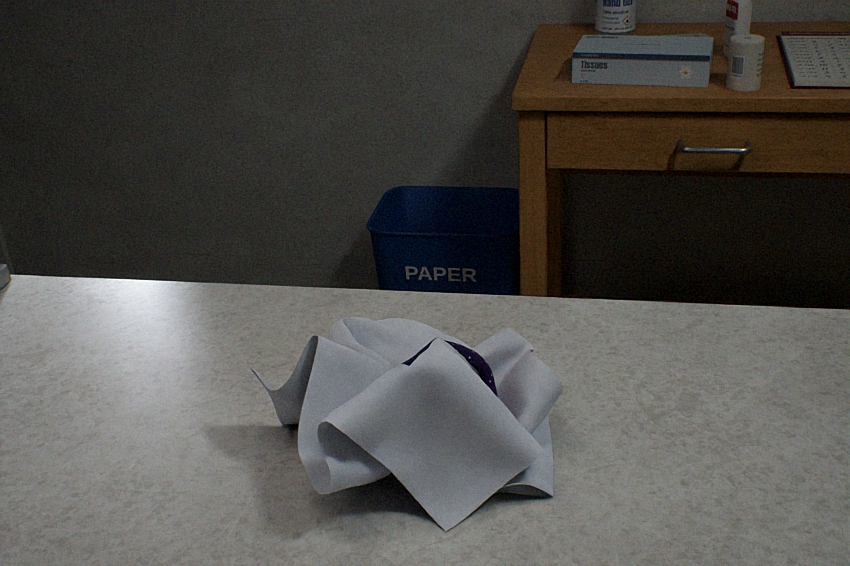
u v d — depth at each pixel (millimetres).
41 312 819
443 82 2085
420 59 2072
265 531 571
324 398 591
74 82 2245
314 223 2298
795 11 1893
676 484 587
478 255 1950
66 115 2288
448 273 1983
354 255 2317
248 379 713
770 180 2053
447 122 2125
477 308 785
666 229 2144
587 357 714
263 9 2085
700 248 2150
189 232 2372
